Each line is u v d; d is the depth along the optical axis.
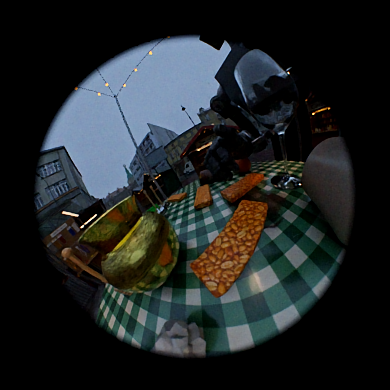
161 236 0.056
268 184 0.110
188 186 0.432
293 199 0.052
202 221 0.130
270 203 0.078
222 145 0.067
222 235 0.072
